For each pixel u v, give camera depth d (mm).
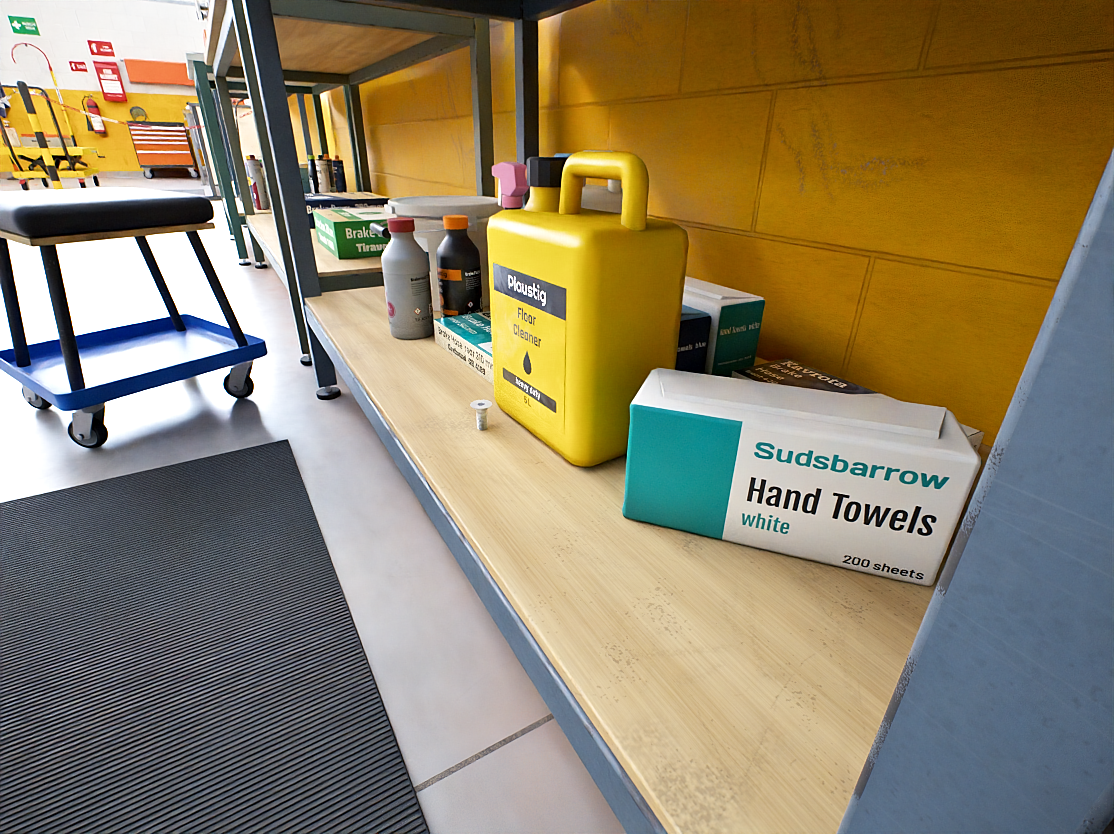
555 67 1219
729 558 429
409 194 2293
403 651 626
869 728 304
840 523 400
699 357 670
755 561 426
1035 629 107
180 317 1335
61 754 510
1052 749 109
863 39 665
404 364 800
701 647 352
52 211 866
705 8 850
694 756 289
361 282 1425
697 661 342
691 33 883
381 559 765
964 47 582
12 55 7649
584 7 1093
